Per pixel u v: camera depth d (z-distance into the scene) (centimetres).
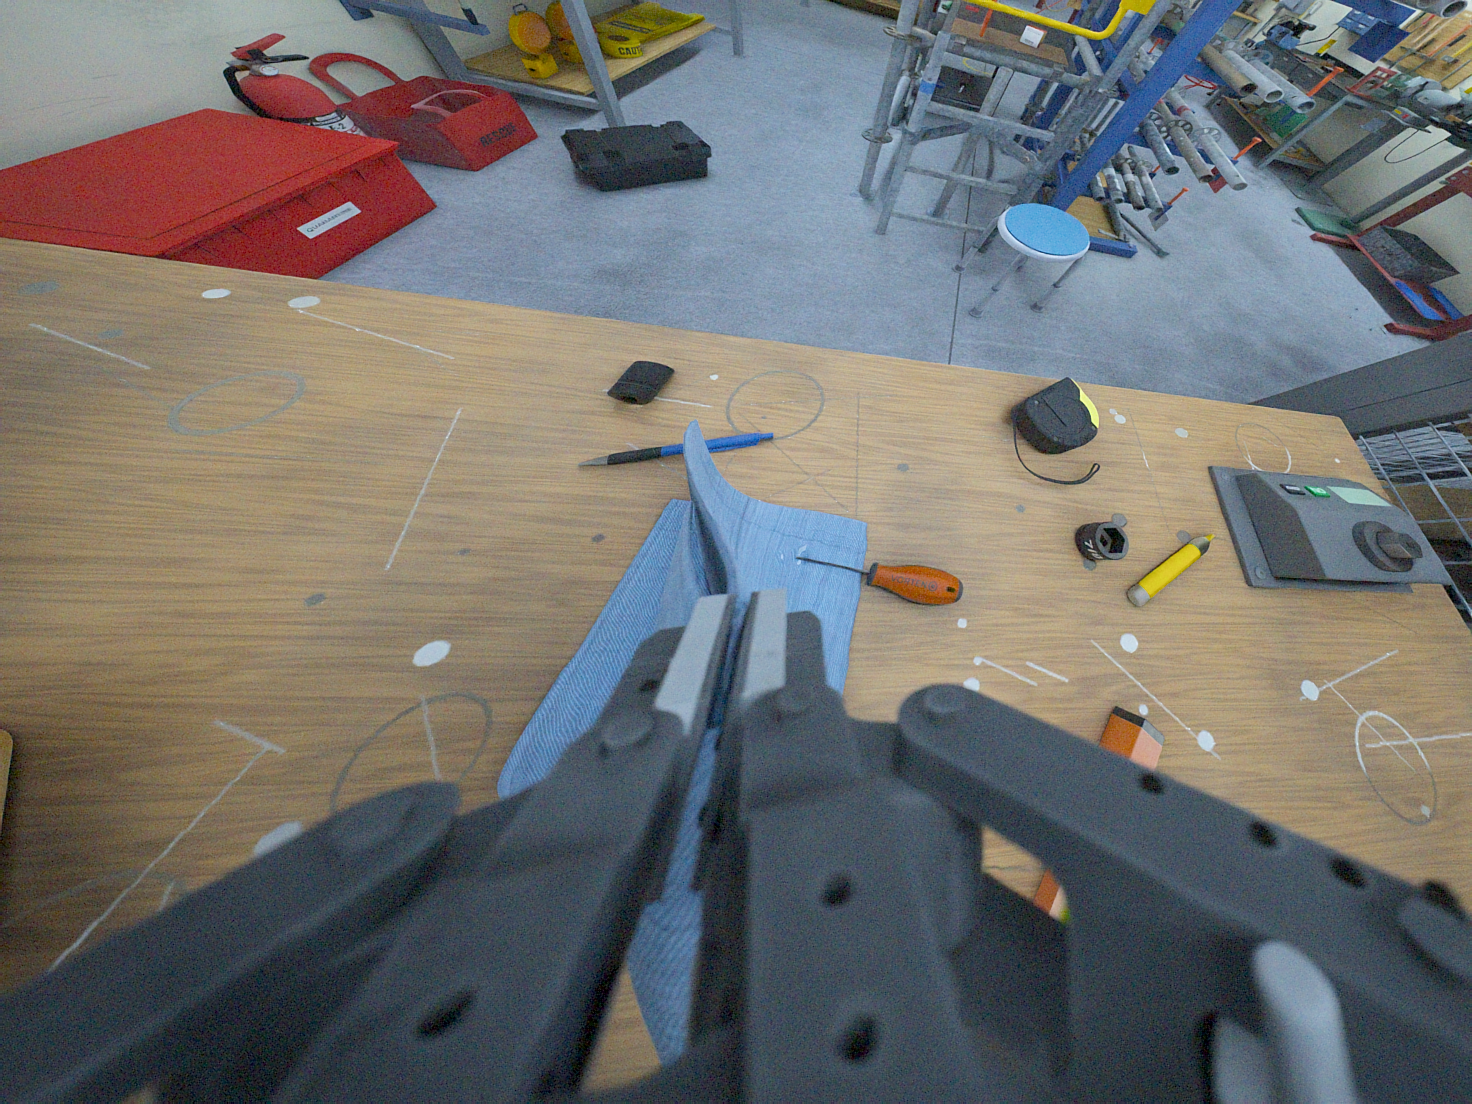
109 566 26.8
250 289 39.5
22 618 24.7
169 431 31.6
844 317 152.5
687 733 5.9
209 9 111.8
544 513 33.8
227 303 38.2
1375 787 35.1
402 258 126.6
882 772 5.4
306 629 27.0
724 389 44.1
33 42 91.8
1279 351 203.1
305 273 113.3
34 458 29.0
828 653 30.9
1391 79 330.7
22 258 36.7
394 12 137.9
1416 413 60.0
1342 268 282.4
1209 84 562.8
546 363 41.5
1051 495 45.1
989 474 45.0
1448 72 315.6
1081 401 49.7
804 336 143.0
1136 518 45.8
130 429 31.2
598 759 5.0
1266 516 46.6
